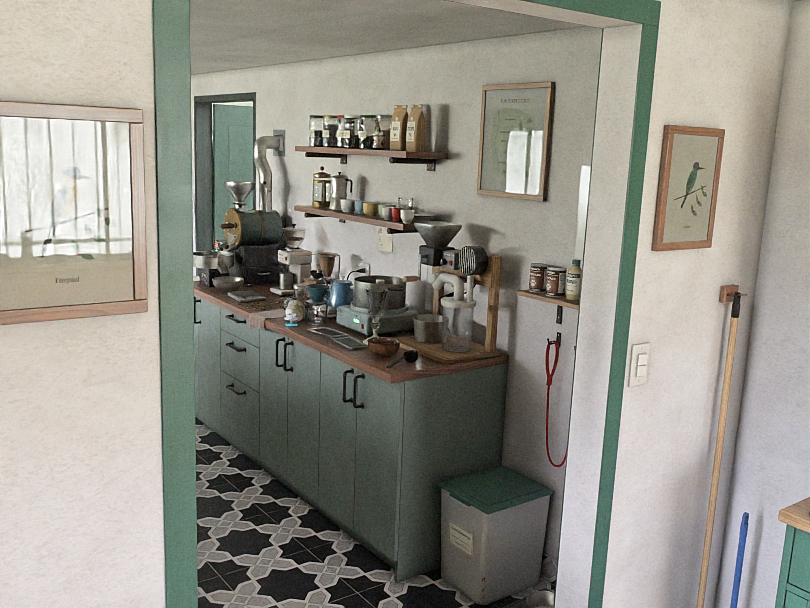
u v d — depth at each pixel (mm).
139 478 1393
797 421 2407
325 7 2735
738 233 2366
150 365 1367
